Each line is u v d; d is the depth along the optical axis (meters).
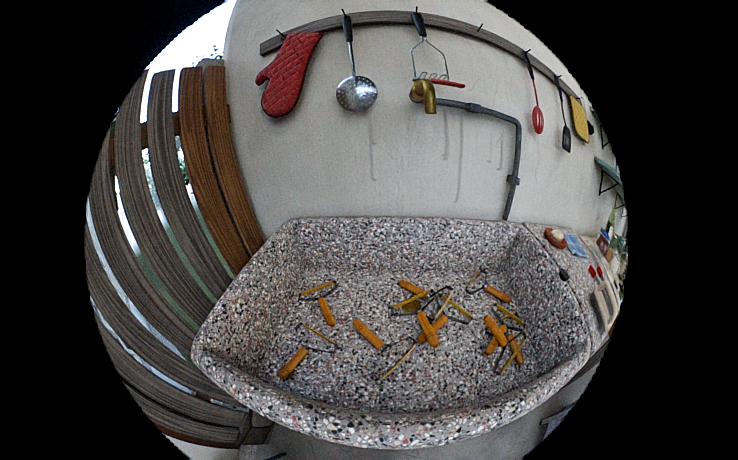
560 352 0.110
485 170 0.382
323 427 0.113
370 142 0.415
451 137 0.358
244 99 0.350
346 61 0.276
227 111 0.350
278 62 0.248
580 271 0.167
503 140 0.309
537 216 0.394
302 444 0.382
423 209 0.501
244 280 0.349
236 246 0.509
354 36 0.216
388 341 0.389
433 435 0.087
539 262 0.290
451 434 0.080
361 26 0.187
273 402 0.136
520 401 0.069
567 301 0.149
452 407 0.207
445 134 0.358
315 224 0.545
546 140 0.229
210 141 0.338
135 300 0.115
